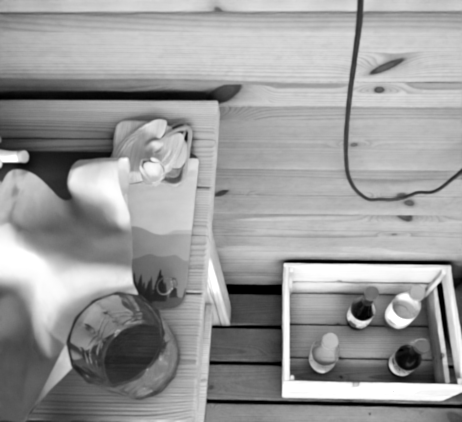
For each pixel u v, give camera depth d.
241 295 1.394
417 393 1.159
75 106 0.673
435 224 1.046
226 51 0.628
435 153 0.816
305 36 0.604
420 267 1.204
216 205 0.992
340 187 0.919
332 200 0.964
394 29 0.594
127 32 0.604
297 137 0.786
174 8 0.571
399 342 1.318
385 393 1.170
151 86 0.689
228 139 0.794
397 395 1.195
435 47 0.615
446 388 1.084
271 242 1.146
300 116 0.745
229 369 1.307
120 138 0.640
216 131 0.659
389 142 0.792
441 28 0.592
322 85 0.679
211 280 1.037
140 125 0.649
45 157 0.635
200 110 0.666
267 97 0.703
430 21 0.590
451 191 0.923
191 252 0.577
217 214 1.045
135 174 0.614
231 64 0.648
